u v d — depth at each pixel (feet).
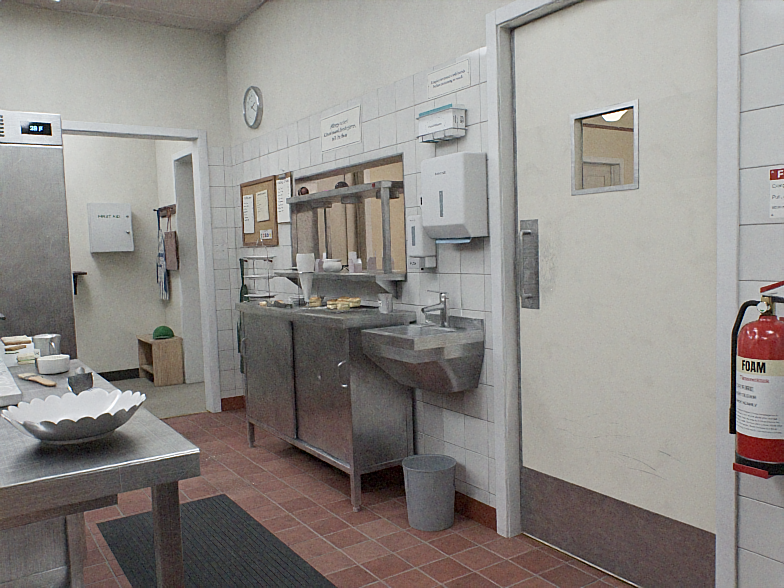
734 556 6.469
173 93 16.048
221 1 14.498
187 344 20.773
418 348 8.731
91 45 15.024
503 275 8.933
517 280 8.979
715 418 6.772
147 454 3.493
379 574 8.293
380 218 19.386
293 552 8.945
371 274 10.900
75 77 14.877
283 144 14.303
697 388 6.914
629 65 7.316
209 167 16.603
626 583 7.857
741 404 5.789
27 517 4.217
